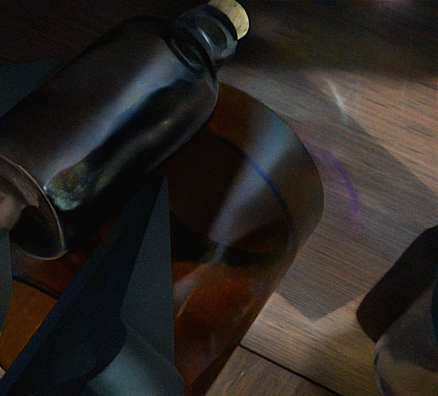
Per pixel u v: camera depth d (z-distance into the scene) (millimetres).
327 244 408
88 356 287
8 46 432
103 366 246
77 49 409
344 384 470
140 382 248
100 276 291
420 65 323
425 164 351
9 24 421
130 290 268
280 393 476
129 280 270
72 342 285
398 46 323
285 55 351
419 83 328
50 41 414
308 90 357
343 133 362
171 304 278
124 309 263
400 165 357
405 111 339
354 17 324
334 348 454
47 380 280
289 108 368
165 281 281
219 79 377
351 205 385
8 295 147
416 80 328
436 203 360
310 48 343
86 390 246
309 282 431
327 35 335
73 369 284
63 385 254
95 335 261
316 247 413
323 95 354
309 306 443
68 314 285
